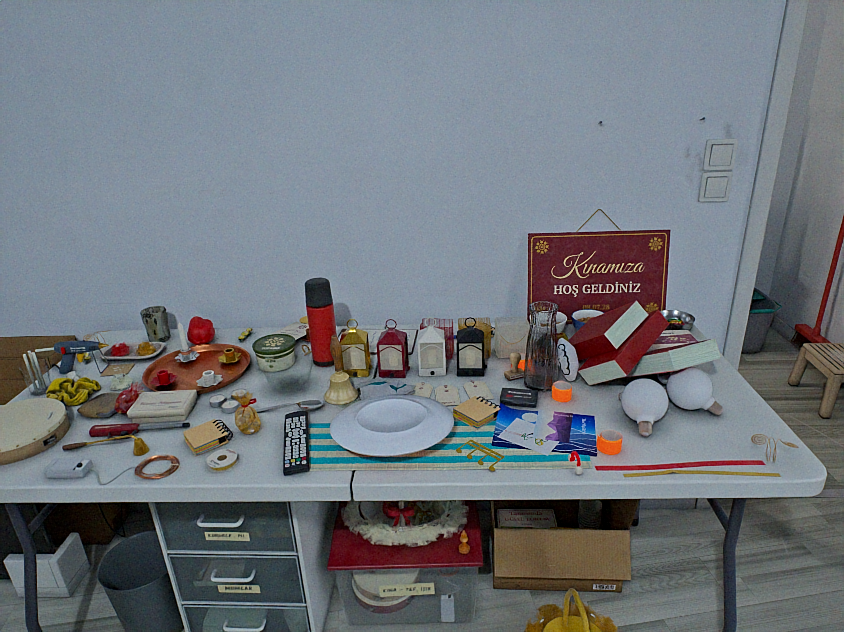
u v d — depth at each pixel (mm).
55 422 1288
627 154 1607
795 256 3133
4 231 1758
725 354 1821
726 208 1656
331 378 1396
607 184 1641
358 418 1235
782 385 2787
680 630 1638
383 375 1497
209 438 1245
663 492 1107
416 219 1700
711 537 1944
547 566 1670
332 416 1345
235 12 1501
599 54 1510
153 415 1339
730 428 1243
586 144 1600
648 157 1608
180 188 1688
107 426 1312
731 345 1808
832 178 2814
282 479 1148
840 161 2753
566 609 1585
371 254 1747
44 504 1958
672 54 1504
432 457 1191
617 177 1632
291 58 1540
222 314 1842
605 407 1335
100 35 1533
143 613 1586
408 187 1664
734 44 1490
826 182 2860
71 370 1603
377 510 1745
